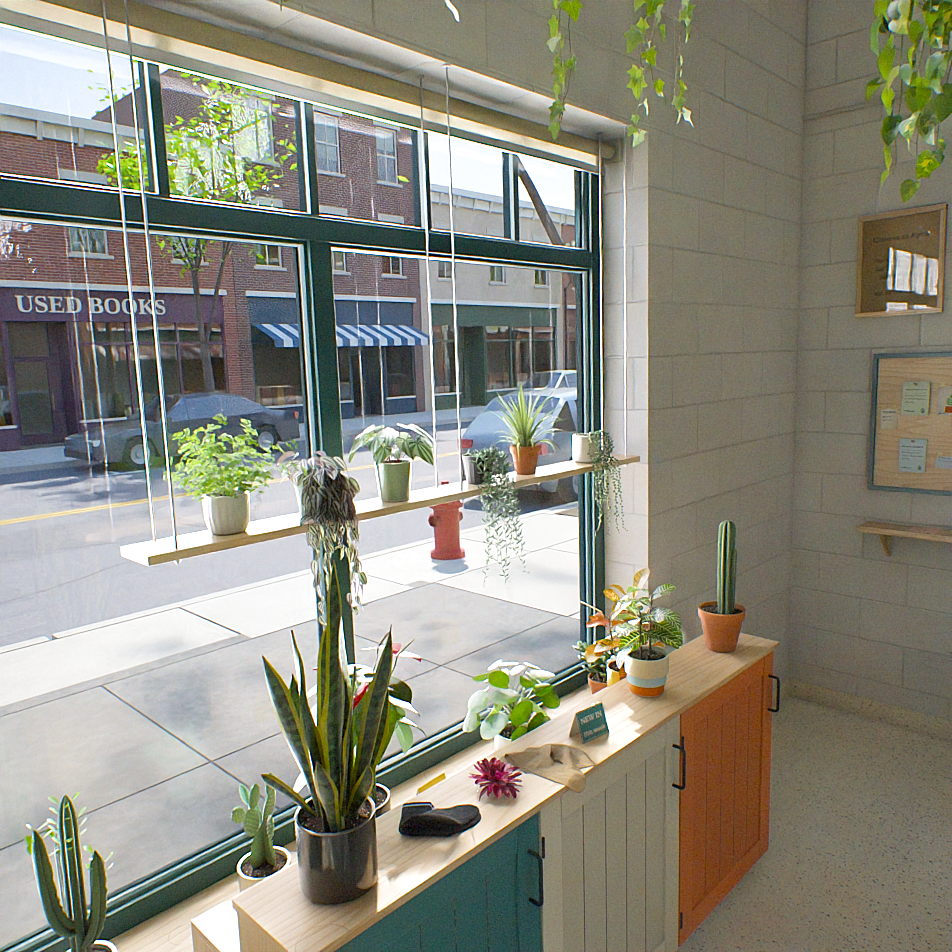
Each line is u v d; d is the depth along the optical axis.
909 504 3.621
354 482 1.946
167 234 1.798
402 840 1.617
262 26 1.810
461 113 2.295
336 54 1.989
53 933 1.731
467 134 2.365
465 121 2.361
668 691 2.287
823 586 3.949
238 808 1.789
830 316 3.755
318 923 1.385
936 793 3.208
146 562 1.596
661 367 2.969
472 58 2.133
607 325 3.000
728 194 3.239
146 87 1.739
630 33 1.640
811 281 3.795
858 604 3.840
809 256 3.786
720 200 3.194
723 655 2.544
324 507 1.855
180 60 1.722
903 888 2.653
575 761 1.905
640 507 3.004
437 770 2.503
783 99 3.538
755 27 3.290
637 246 2.865
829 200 3.690
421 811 1.697
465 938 1.623
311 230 2.041
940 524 3.542
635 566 3.055
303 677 1.416
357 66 2.074
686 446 3.156
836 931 2.468
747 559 3.658
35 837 1.481
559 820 1.821
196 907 1.904
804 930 2.477
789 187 3.660
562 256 2.800
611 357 3.006
